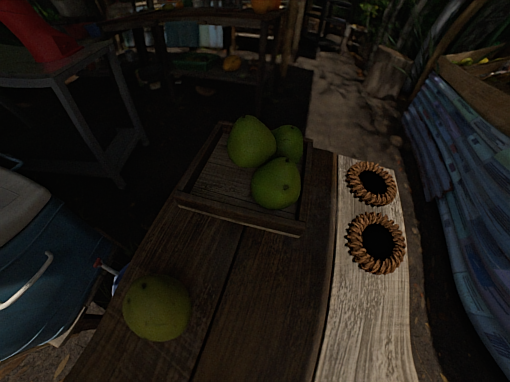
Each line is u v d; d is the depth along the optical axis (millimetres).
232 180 336
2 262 296
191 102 1840
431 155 1323
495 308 636
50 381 546
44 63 567
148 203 1116
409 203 1231
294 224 261
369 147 1585
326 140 1591
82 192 1117
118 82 925
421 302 795
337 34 5096
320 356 185
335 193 344
